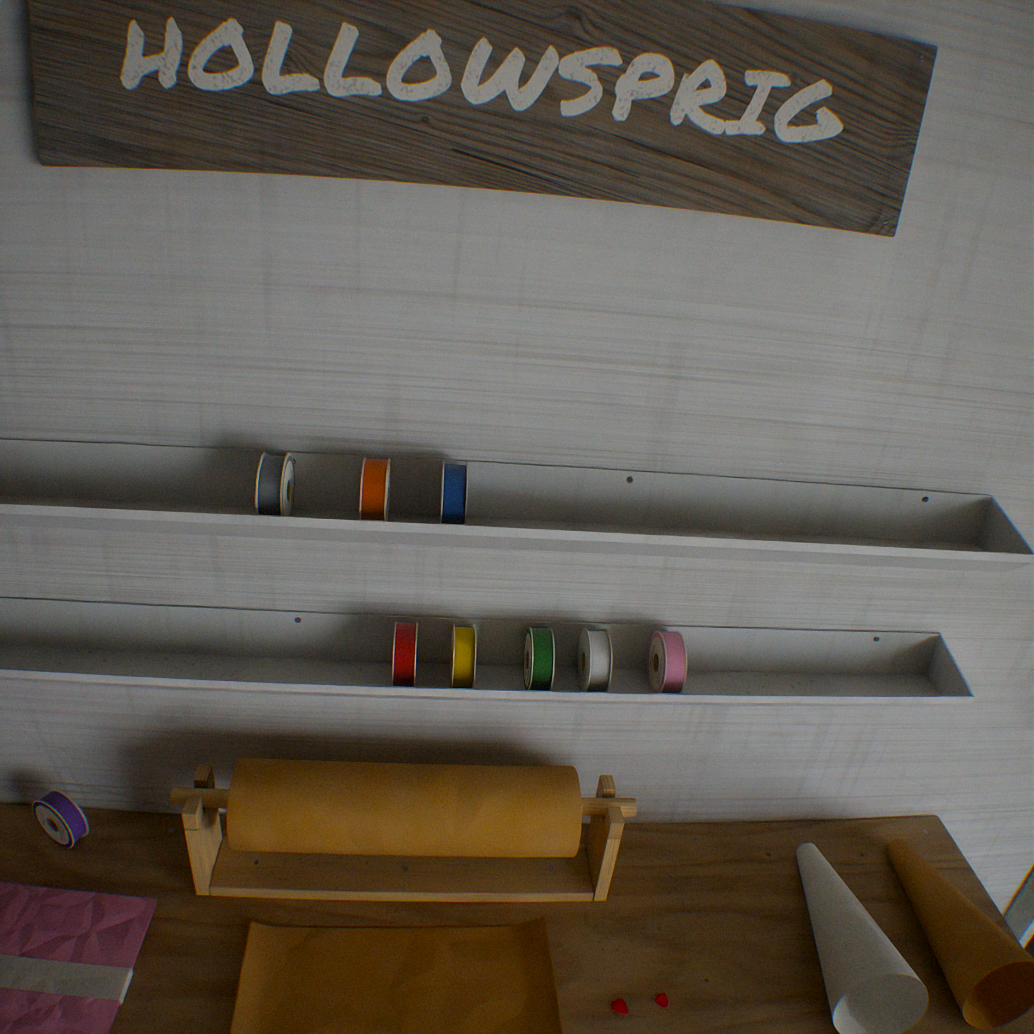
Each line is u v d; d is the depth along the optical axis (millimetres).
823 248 861
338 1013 927
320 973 972
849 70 757
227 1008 915
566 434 943
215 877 1060
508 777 1048
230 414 900
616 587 1047
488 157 777
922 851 1235
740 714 1166
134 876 1065
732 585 1059
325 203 804
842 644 1114
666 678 1011
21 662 983
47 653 1006
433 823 1005
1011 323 915
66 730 1092
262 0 694
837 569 1060
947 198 842
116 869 1071
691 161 792
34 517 825
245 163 761
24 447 892
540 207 822
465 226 826
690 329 895
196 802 998
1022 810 1333
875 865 1204
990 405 964
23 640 1013
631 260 854
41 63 699
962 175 831
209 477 928
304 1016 918
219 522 837
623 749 1180
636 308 879
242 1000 919
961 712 1205
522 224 829
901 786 1271
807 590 1072
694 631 1083
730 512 1002
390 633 1048
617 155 785
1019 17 754
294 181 791
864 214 827
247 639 1036
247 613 1018
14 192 768
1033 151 821
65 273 812
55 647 1019
